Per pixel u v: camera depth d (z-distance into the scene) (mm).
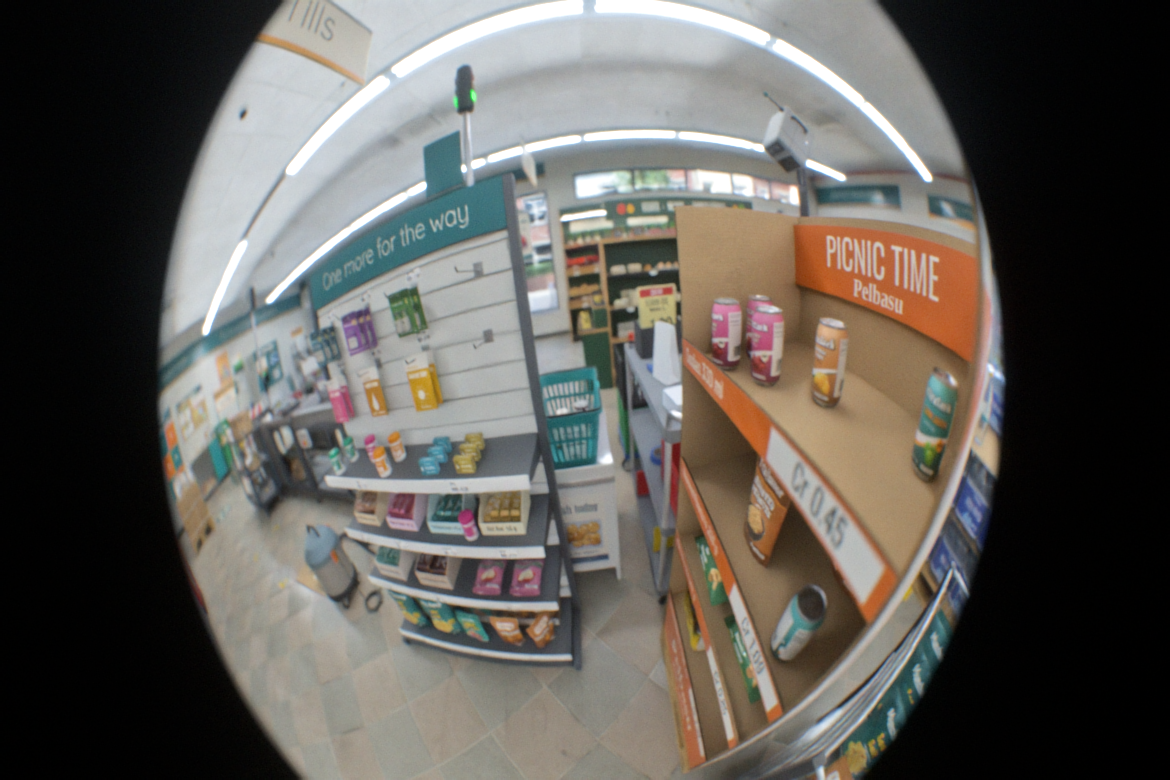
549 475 948
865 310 341
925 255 139
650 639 1032
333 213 3215
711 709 481
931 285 138
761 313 414
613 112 3356
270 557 1097
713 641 481
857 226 315
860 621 200
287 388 4892
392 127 2110
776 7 743
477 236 738
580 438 1148
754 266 558
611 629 1117
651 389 1154
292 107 711
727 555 423
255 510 1533
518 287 769
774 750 365
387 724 554
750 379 475
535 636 912
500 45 1589
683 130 3379
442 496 960
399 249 718
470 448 800
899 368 254
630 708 766
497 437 918
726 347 505
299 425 1705
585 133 3412
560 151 4759
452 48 1153
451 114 2468
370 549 1462
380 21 697
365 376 783
